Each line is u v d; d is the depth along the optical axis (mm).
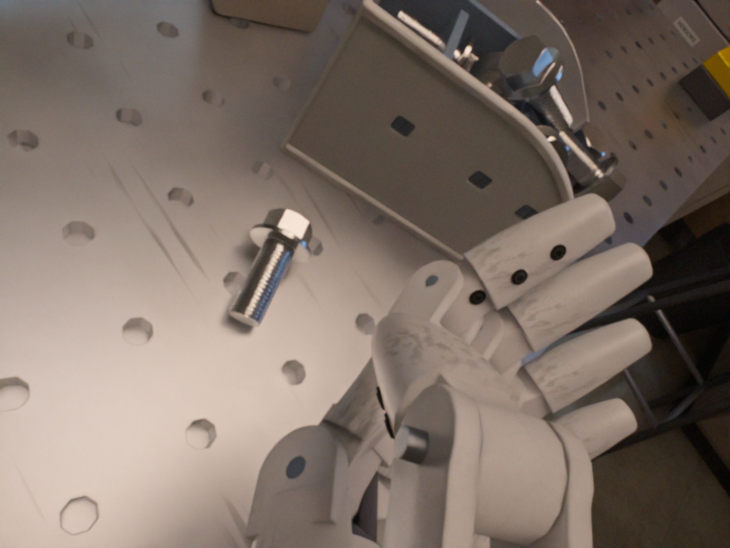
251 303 231
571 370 122
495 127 245
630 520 1263
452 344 60
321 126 278
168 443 205
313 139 287
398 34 223
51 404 192
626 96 567
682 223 1879
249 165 283
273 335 247
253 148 289
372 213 319
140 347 216
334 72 250
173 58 290
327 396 247
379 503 90
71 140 241
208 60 302
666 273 1541
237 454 216
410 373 56
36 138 235
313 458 85
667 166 540
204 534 198
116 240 231
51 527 177
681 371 1635
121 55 274
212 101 302
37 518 176
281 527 77
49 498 180
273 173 289
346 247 291
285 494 81
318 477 81
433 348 58
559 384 122
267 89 314
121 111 263
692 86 660
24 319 200
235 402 225
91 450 192
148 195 247
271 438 226
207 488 205
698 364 1685
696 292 1035
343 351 261
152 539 189
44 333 201
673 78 666
